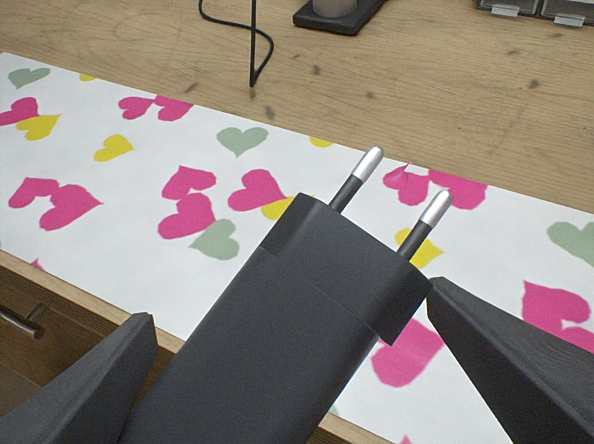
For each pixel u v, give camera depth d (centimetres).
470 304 9.8
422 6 62.0
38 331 45.8
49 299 38.9
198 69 56.0
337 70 53.8
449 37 56.6
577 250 35.7
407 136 45.6
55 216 41.9
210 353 9.2
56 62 59.5
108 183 44.2
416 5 62.3
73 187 44.2
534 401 6.8
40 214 42.2
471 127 45.8
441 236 37.4
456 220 38.4
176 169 44.8
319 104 49.9
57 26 65.9
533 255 35.7
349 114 48.4
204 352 9.3
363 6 59.9
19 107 53.4
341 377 9.1
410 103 48.9
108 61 58.7
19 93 55.3
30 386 130.6
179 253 38.2
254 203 41.2
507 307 33.0
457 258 36.0
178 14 65.6
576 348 7.4
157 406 9.2
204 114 50.1
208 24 63.1
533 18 58.1
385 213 39.4
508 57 53.0
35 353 111.7
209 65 56.4
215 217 40.5
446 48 55.1
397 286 10.5
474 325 8.9
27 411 7.4
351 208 40.0
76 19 66.8
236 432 8.9
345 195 11.5
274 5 65.2
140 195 42.9
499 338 8.2
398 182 41.5
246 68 55.4
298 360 9.1
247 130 47.8
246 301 9.4
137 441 9.0
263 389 9.0
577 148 42.8
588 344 30.9
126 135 48.7
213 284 36.0
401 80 51.6
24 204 43.2
